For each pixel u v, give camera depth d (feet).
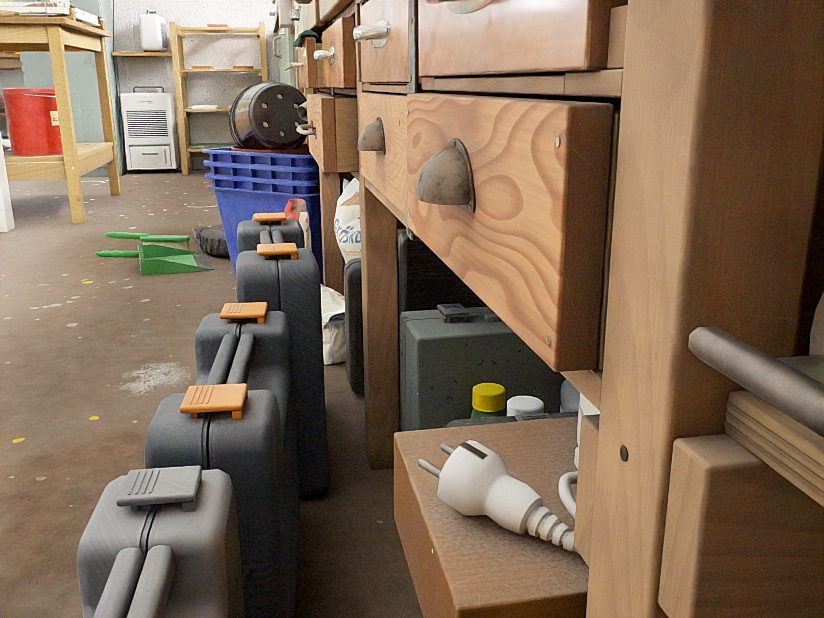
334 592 2.901
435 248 1.737
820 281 1.065
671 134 0.801
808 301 1.070
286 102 6.730
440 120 1.615
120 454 3.993
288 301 3.244
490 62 1.375
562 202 0.971
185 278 7.595
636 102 0.872
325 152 3.542
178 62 15.492
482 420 2.407
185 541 1.617
